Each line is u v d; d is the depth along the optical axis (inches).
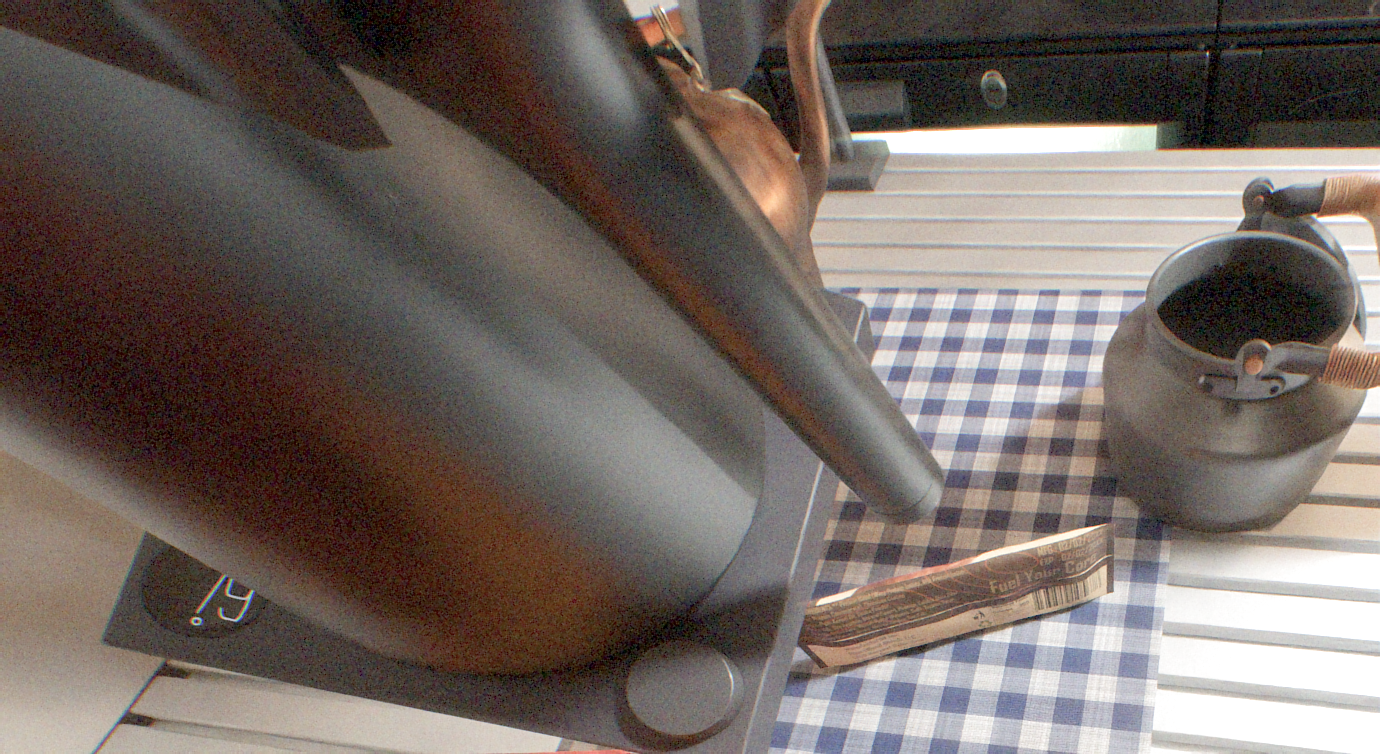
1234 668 13.44
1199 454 12.39
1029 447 16.25
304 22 2.37
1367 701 13.11
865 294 19.20
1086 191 20.42
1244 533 14.81
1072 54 21.99
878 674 14.02
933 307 18.70
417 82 2.61
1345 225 18.96
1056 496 15.55
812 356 4.17
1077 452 16.05
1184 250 12.58
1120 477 14.91
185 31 2.07
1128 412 12.84
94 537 14.67
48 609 14.18
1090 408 16.60
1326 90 21.78
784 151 14.21
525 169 2.95
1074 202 20.24
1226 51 21.27
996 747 13.11
